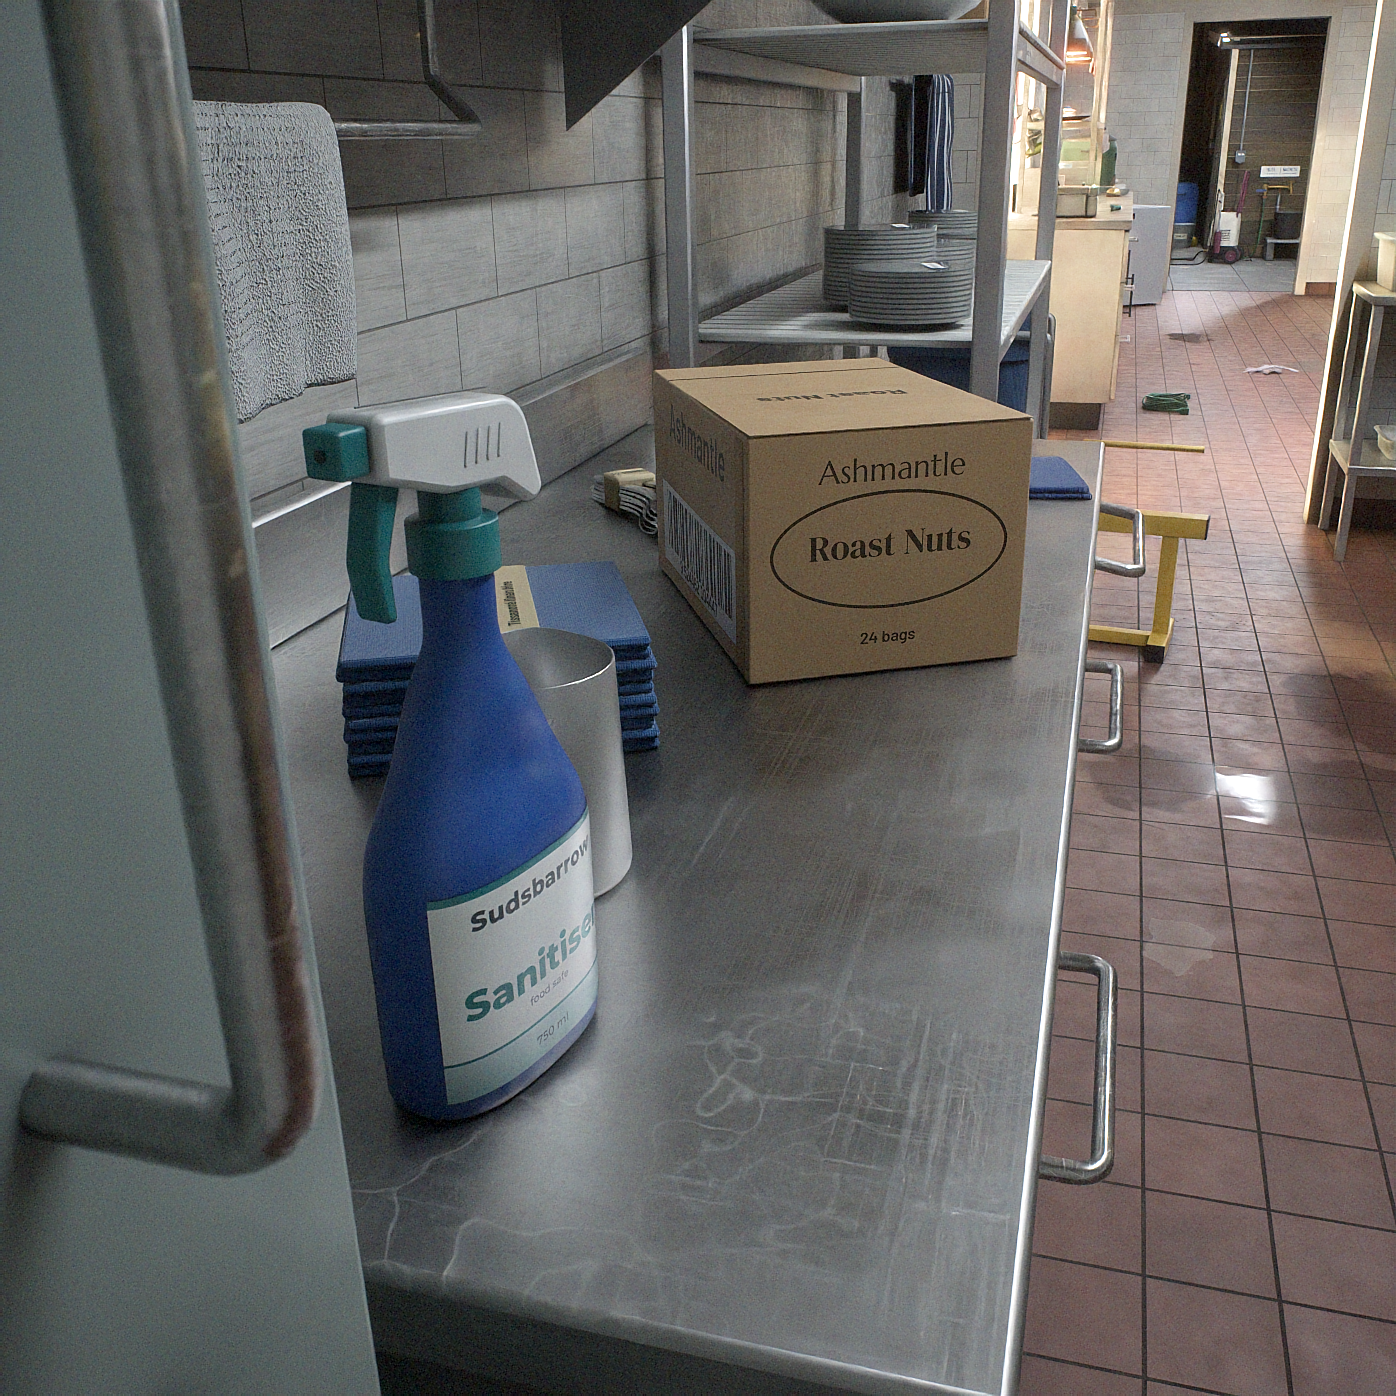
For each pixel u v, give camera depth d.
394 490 0.445
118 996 0.213
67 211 0.188
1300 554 4.322
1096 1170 0.631
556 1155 0.507
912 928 0.648
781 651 0.931
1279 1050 1.997
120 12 0.132
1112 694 1.165
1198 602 3.901
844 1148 0.508
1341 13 10.328
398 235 1.211
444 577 0.474
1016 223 5.965
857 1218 0.475
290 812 0.255
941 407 0.952
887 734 0.859
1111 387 6.107
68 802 0.198
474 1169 0.501
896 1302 0.440
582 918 0.554
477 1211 0.481
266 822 0.167
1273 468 5.424
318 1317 0.282
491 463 0.478
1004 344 1.917
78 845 0.201
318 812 0.773
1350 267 4.323
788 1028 0.577
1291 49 13.571
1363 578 4.080
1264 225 14.207
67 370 0.190
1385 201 4.227
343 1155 0.287
